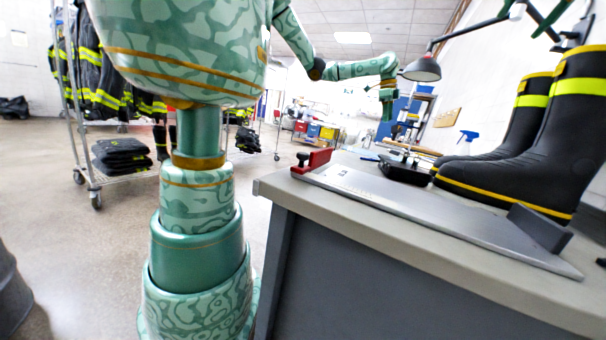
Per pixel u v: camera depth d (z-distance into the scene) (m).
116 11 0.197
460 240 0.234
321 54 7.902
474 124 1.179
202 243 0.395
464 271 0.185
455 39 2.646
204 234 0.403
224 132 5.235
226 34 0.247
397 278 0.289
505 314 0.225
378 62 0.620
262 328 0.439
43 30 2.758
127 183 1.658
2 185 1.163
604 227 0.317
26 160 1.578
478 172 0.429
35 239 0.877
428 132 2.561
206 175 0.381
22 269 0.712
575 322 0.144
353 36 5.623
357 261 0.317
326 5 4.292
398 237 0.214
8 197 1.080
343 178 0.375
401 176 0.469
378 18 4.368
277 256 0.348
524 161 0.387
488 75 1.175
